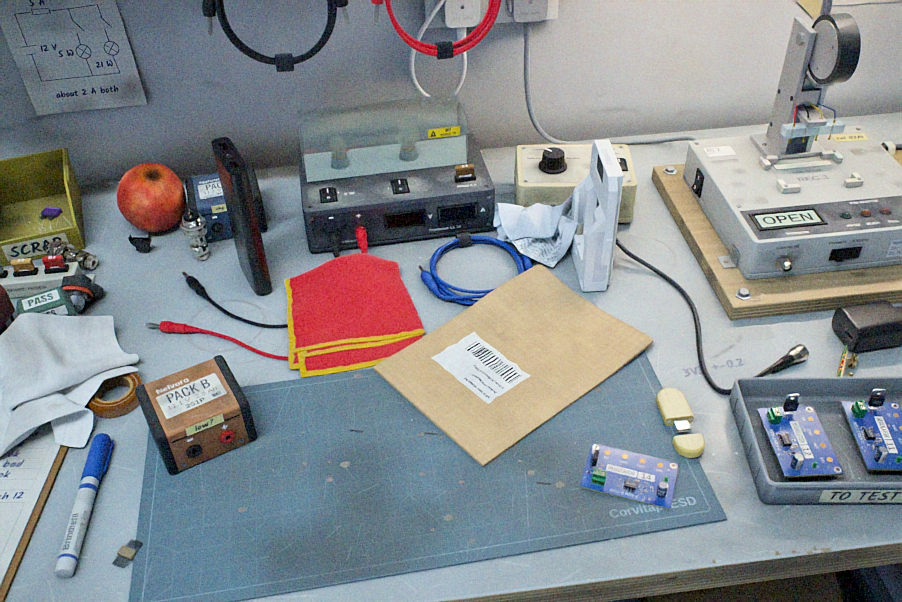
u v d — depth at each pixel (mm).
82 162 1039
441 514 663
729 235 866
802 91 876
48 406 731
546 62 1030
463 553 637
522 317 824
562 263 896
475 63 1020
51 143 1018
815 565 643
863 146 934
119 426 743
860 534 643
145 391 706
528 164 944
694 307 832
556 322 820
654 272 881
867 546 635
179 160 1053
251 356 804
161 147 1039
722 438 715
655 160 1042
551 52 1023
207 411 688
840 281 835
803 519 654
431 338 807
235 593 617
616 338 798
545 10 944
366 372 781
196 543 649
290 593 619
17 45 938
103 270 908
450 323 821
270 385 772
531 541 643
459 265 898
